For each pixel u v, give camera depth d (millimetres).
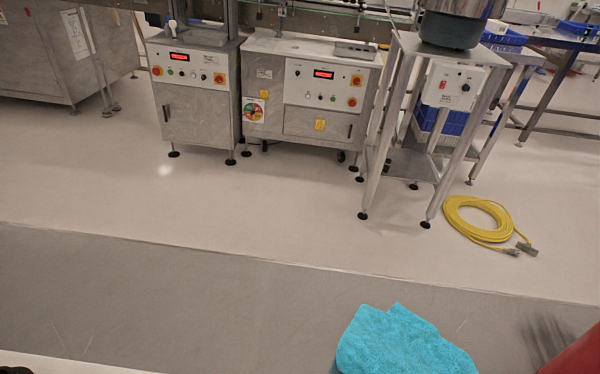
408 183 1986
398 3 2443
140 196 1635
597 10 4070
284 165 2001
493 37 1703
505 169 2256
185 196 1671
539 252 1612
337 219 1651
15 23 1839
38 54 1939
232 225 1538
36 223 1423
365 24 1769
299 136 1923
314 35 1999
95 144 1968
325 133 1888
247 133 1941
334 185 1887
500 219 1748
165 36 1620
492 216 1808
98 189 1644
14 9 1792
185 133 1818
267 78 1722
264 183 1831
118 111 2341
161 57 1567
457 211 1775
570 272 1524
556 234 1740
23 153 1820
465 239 1632
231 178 1836
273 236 1509
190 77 1615
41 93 2099
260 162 2000
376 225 1646
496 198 1956
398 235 1603
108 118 2243
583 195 2089
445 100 1187
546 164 2382
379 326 333
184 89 1656
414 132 2085
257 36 1822
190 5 1795
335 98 1753
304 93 1753
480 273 1460
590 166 2432
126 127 2170
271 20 1802
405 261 1470
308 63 1653
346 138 1895
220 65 1564
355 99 1745
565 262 1575
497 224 1756
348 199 1794
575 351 278
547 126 2995
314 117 1833
